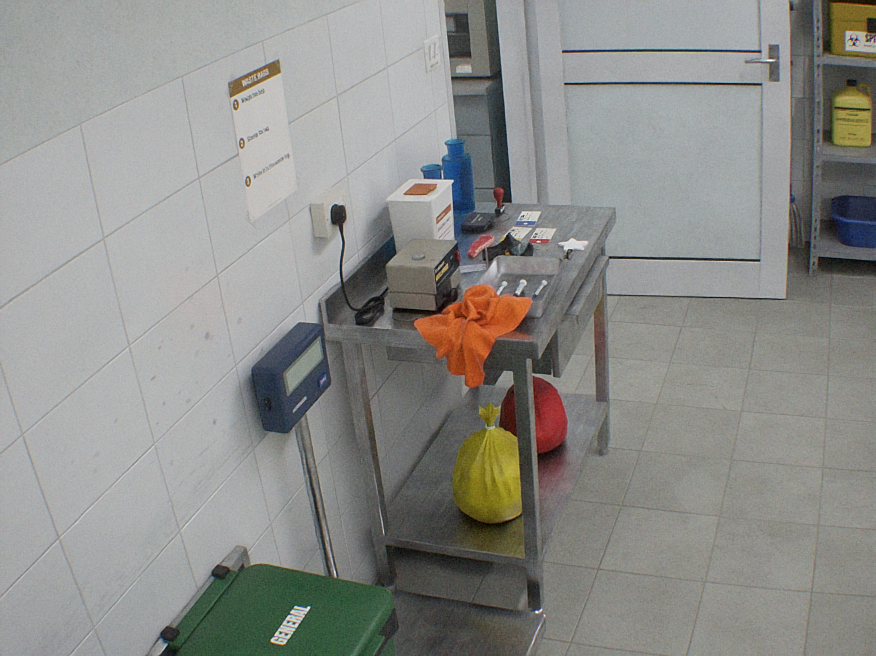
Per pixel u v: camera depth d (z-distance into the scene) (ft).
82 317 5.156
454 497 8.748
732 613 8.104
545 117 13.066
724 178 12.839
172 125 5.773
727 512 9.376
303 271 7.450
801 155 14.522
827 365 11.631
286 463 7.400
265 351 7.015
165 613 5.999
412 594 8.439
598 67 12.583
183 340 6.069
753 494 9.573
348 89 7.897
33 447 4.829
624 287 13.860
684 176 12.975
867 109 13.006
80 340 5.151
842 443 10.135
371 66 8.242
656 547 9.047
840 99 13.088
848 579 8.229
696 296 13.698
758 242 13.099
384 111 8.554
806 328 12.531
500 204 9.544
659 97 12.592
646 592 8.508
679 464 10.195
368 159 8.349
